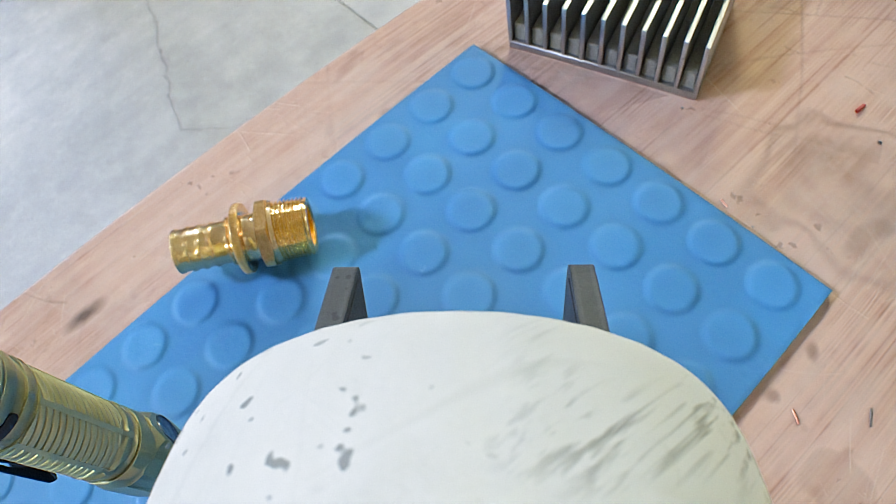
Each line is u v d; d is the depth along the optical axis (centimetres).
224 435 6.1
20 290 133.6
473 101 30.7
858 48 30.1
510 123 29.8
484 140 29.5
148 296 28.4
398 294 26.4
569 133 29.1
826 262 25.1
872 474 21.1
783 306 24.0
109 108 156.7
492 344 6.4
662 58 28.4
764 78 29.8
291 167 30.8
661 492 5.3
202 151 145.2
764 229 26.1
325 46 156.2
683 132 28.9
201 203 30.5
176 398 25.4
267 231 25.4
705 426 6.3
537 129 29.4
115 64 164.6
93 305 28.6
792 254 25.4
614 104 30.2
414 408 5.7
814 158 27.4
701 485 5.5
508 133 29.5
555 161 28.5
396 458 5.3
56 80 165.4
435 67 32.7
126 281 28.9
